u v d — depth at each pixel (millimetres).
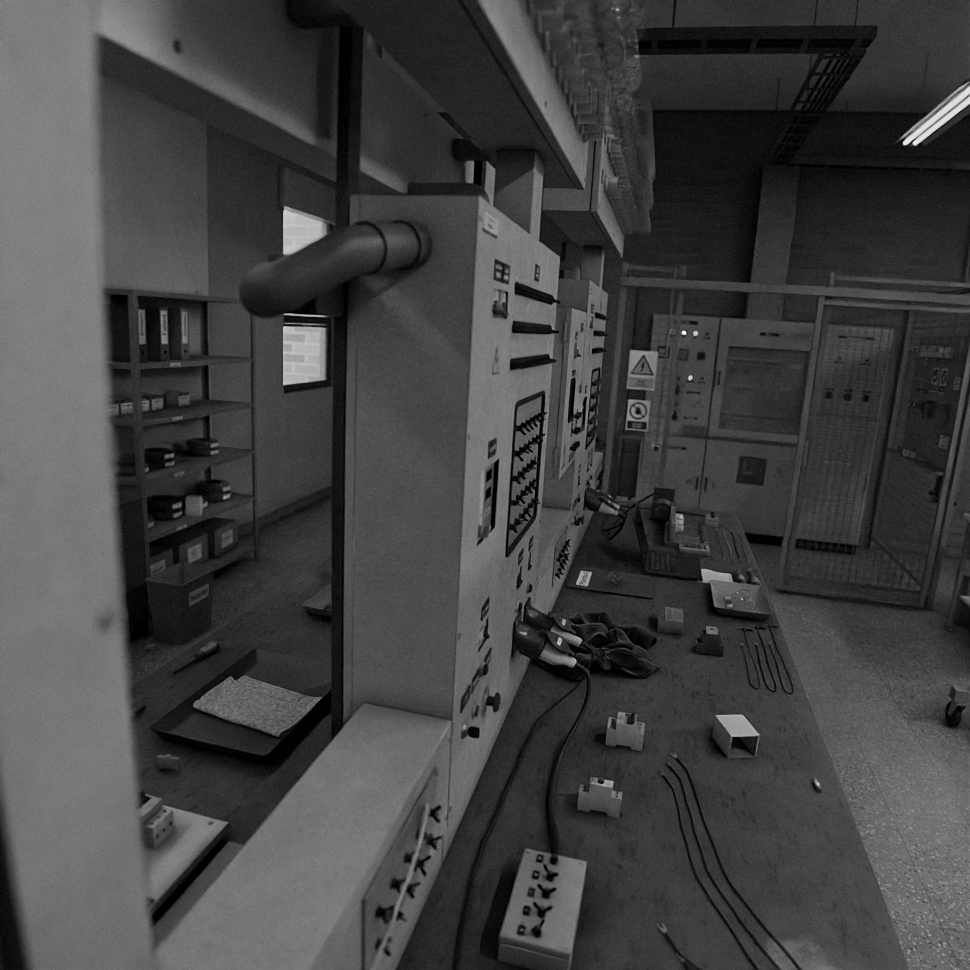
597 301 2765
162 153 4376
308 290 865
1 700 316
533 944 1025
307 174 6142
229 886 793
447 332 1045
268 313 872
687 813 1411
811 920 1147
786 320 6276
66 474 342
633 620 2380
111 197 4017
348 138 1023
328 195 6436
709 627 2161
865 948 1091
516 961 1039
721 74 5228
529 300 1432
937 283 4549
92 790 379
